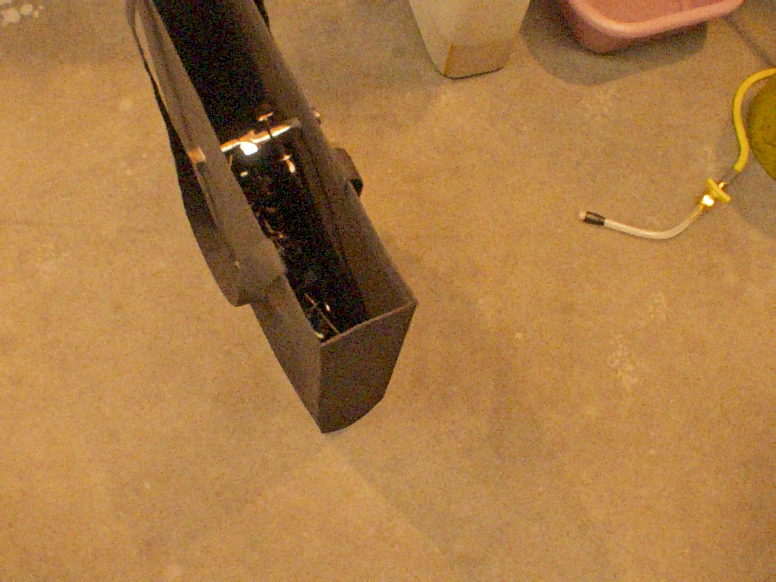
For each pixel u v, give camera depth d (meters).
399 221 1.017
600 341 0.989
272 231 0.943
